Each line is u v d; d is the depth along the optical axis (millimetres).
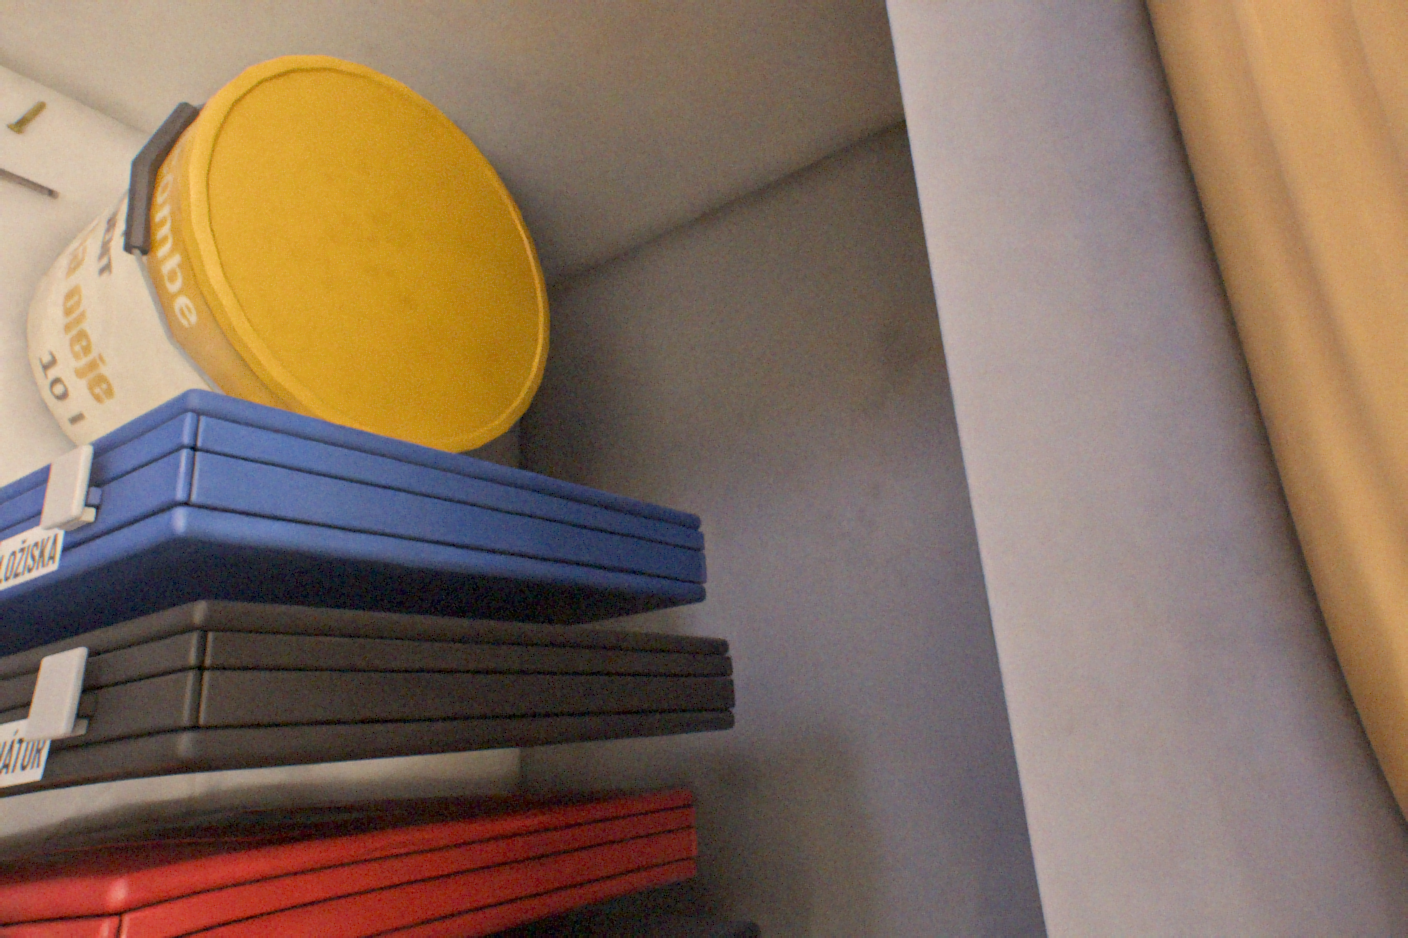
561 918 537
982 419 103
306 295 563
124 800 653
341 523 361
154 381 586
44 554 367
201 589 401
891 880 693
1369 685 51
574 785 899
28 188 703
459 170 703
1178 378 92
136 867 318
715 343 915
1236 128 61
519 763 948
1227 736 83
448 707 369
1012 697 95
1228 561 86
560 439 1022
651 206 942
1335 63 58
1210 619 86
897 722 716
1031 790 92
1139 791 86
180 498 313
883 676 732
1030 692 94
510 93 768
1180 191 96
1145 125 99
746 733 796
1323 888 77
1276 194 58
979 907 651
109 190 748
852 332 820
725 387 895
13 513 398
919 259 796
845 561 774
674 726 484
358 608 480
